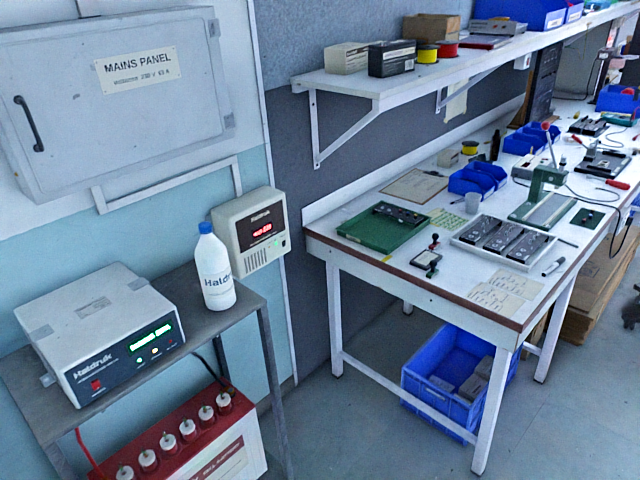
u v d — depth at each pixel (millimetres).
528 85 2512
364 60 1557
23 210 1076
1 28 925
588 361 2221
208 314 1230
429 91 1493
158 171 1295
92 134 1024
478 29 2046
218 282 1187
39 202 992
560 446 1855
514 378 2159
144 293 1118
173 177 1331
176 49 1099
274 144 1579
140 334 1019
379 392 2132
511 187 2027
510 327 1322
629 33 4424
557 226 1728
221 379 1651
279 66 1481
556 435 1897
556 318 1918
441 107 2313
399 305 2650
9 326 1142
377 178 2100
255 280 1741
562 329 2334
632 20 4346
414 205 1933
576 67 3154
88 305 1089
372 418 2015
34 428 950
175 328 1086
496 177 2079
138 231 1313
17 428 1247
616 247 2655
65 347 971
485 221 1724
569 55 3153
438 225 1781
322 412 2056
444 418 1795
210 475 1502
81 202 1168
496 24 1984
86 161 1035
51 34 905
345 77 1485
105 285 1155
